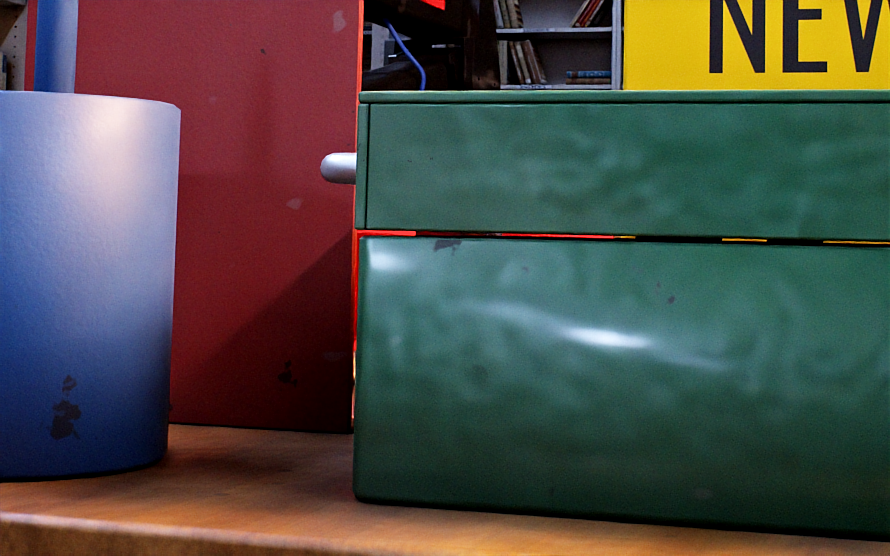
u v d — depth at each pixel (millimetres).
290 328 517
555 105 378
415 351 382
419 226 385
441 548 334
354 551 337
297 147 523
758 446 358
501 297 377
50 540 357
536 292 375
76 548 355
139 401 425
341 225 516
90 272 414
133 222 425
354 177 427
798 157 361
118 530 353
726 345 362
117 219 421
